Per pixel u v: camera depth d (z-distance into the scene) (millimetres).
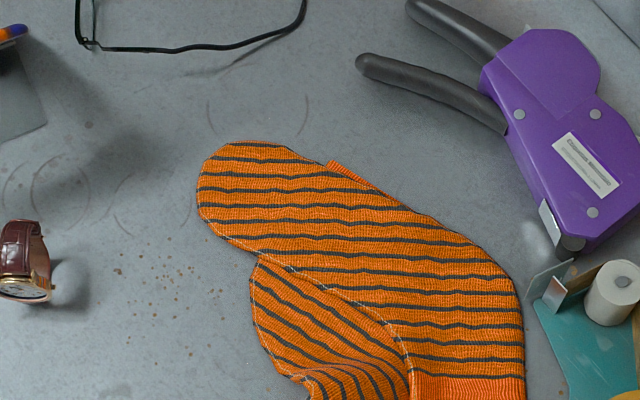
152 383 1000
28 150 1063
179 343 1010
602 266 974
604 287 962
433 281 1013
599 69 1038
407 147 1059
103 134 1067
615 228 1016
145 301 1021
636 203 1002
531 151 1017
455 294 1010
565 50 1044
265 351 1007
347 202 1027
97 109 1074
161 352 1008
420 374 981
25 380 1003
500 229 1035
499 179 1049
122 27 1097
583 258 1027
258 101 1074
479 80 1059
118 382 1001
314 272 1009
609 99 1069
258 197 1038
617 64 1079
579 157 1014
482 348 997
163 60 1087
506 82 1036
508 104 1030
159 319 1016
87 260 1033
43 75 1084
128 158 1060
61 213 1045
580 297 1013
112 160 1059
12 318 1019
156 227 1040
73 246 1036
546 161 1014
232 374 1002
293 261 1012
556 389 994
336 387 952
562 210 1001
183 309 1019
